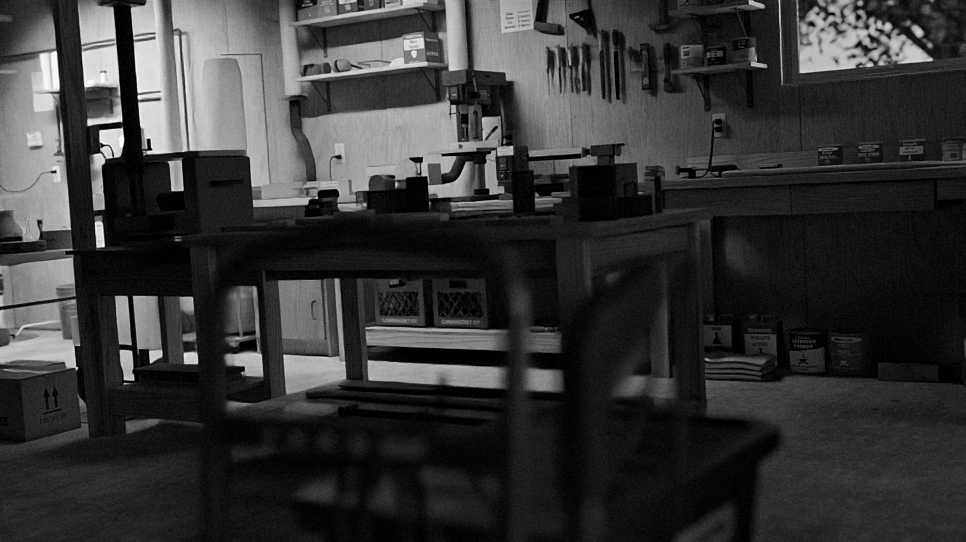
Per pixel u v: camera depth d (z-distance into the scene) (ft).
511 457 3.174
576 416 3.166
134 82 14.618
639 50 19.349
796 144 18.093
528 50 20.480
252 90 24.073
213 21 24.469
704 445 4.815
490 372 18.925
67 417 16.051
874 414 14.323
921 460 12.074
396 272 12.093
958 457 12.111
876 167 15.651
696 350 12.824
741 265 18.769
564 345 3.198
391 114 22.222
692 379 12.884
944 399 14.958
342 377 19.246
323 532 4.207
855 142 17.607
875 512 10.413
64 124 15.185
